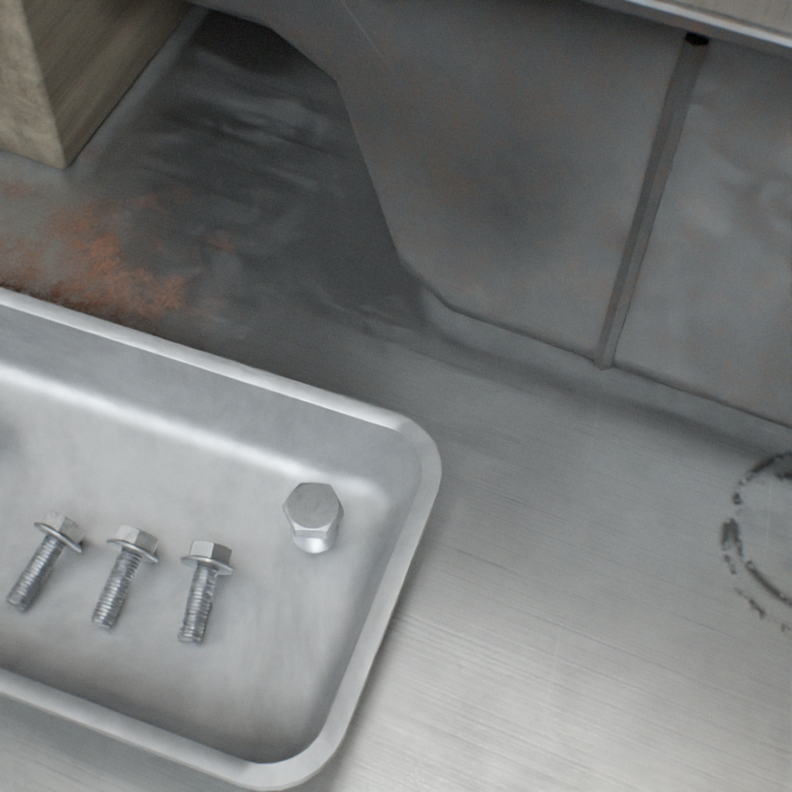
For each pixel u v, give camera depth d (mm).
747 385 420
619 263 397
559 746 383
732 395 427
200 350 462
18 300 430
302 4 364
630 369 441
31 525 418
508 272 423
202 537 417
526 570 415
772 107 326
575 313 426
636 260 388
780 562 419
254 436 430
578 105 352
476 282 435
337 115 531
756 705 391
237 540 416
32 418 441
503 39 344
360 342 466
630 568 416
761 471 438
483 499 430
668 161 351
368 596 396
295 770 343
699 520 427
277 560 412
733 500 431
